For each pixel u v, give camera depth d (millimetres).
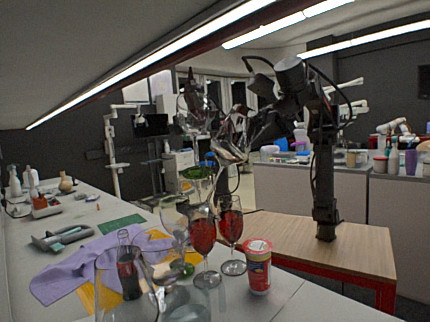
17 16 226
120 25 275
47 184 2010
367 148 5421
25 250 819
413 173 1437
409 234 1467
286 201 2106
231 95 6113
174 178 4114
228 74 5764
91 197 1393
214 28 276
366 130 5375
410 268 1488
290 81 490
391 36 4636
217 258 677
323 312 452
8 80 460
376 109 5160
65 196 1542
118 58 399
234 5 230
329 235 781
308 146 5123
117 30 288
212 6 247
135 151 3909
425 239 1407
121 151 3732
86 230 891
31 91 589
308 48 5626
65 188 1563
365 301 1545
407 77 4664
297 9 248
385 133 3065
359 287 1679
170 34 307
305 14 3020
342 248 739
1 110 858
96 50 350
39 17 235
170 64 427
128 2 227
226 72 5515
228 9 238
